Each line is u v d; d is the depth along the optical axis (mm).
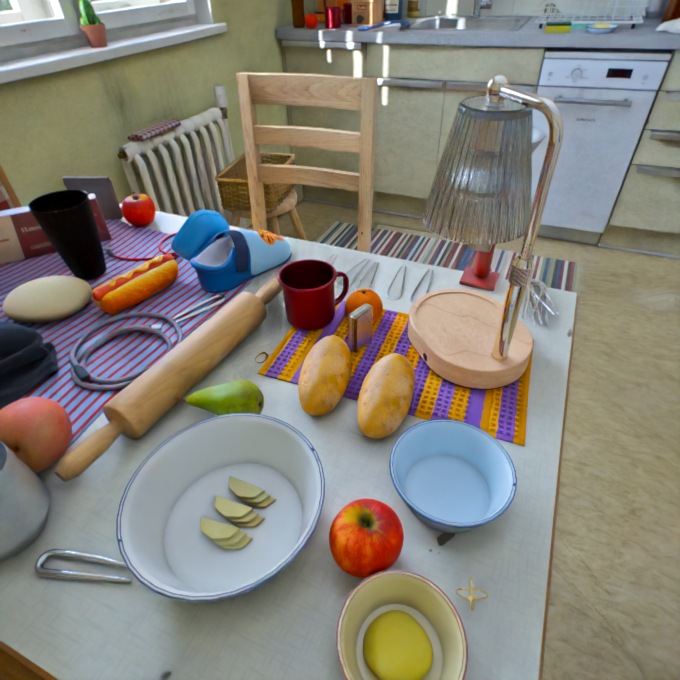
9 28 1303
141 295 763
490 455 493
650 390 1612
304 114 2535
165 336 699
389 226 2623
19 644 401
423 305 694
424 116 2285
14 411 496
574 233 2395
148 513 454
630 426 1496
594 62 1885
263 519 471
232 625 405
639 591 1122
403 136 2385
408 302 763
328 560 444
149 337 712
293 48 2352
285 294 682
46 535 474
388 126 2386
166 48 1736
